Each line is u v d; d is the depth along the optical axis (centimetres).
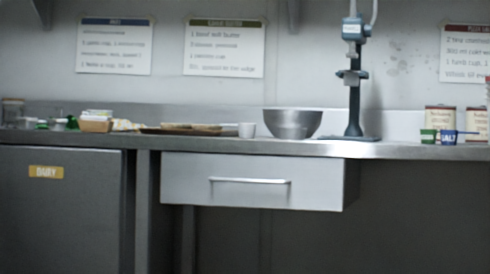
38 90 382.4
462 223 362.8
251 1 373.7
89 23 380.2
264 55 372.6
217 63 374.1
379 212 366.4
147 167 310.4
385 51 367.6
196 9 376.0
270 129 344.3
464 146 297.7
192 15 375.6
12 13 384.6
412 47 366.6
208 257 373.1
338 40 369.7
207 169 306.9
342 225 367.8
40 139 312.6
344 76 326.8
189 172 307.5
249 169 305.5
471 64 363.5
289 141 303.5
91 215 310.4
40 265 312.0
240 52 373.2
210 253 373.1
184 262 365.4
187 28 375.7
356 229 367.2
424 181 364.8
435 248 363.7
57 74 381.7
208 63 374.4
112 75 379.1
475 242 362.1
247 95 373.0
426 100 365.5
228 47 373.7
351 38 325.5
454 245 363.0
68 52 381.4
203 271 373.2
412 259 364.6
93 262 310.0
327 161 302.8
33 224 312.6
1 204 314.0
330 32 370.1
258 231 371.2
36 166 312.7
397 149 299.8
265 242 370.5
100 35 379.6
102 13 380.2
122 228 312.2
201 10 375.8
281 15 372.3
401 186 365.7
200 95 375.0
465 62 363.7
